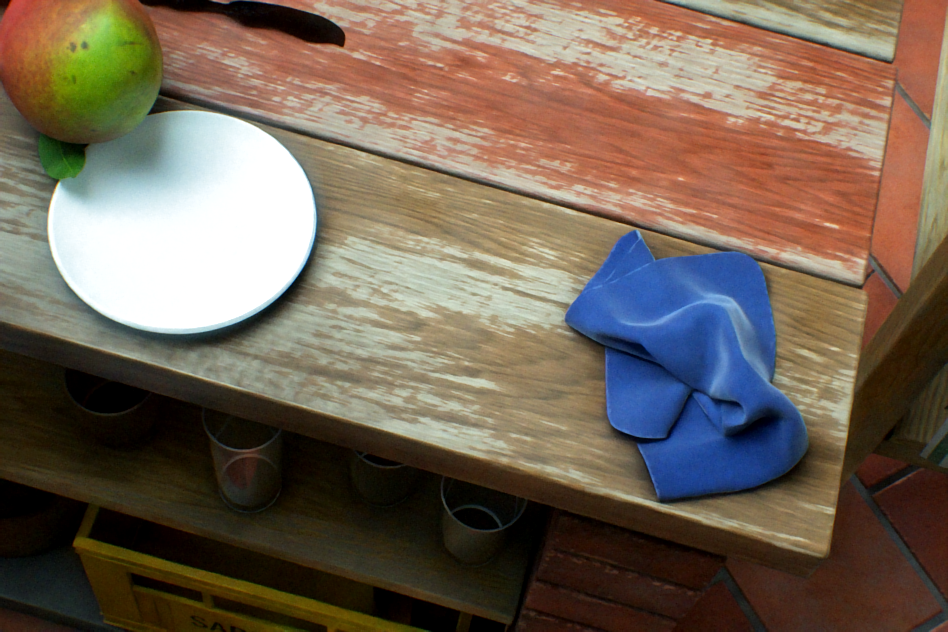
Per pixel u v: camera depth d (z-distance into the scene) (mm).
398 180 1008
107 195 972
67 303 940
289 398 924
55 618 1745
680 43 1089
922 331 1485
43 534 1683
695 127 1054
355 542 1297
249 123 1018
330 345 944
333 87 1040
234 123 998
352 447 953
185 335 937
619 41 1084
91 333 932
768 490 925
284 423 949
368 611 1747
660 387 936
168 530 1771
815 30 1106
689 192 1027
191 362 929
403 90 1045
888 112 1077
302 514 1305
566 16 1090
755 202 1028
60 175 954
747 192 1031
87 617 1721
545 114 1046
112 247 954
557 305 973
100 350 929
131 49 892
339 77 1045
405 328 955
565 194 1016
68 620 1737
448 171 1019
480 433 925
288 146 1012
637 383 946
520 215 1004
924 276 1472
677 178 1031
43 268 950
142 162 987
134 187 977
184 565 1484
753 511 917
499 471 925
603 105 1055
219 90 1030
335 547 1293
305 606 1476
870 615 1867
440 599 1289
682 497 912
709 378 929
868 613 1868
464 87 1051
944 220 1846
